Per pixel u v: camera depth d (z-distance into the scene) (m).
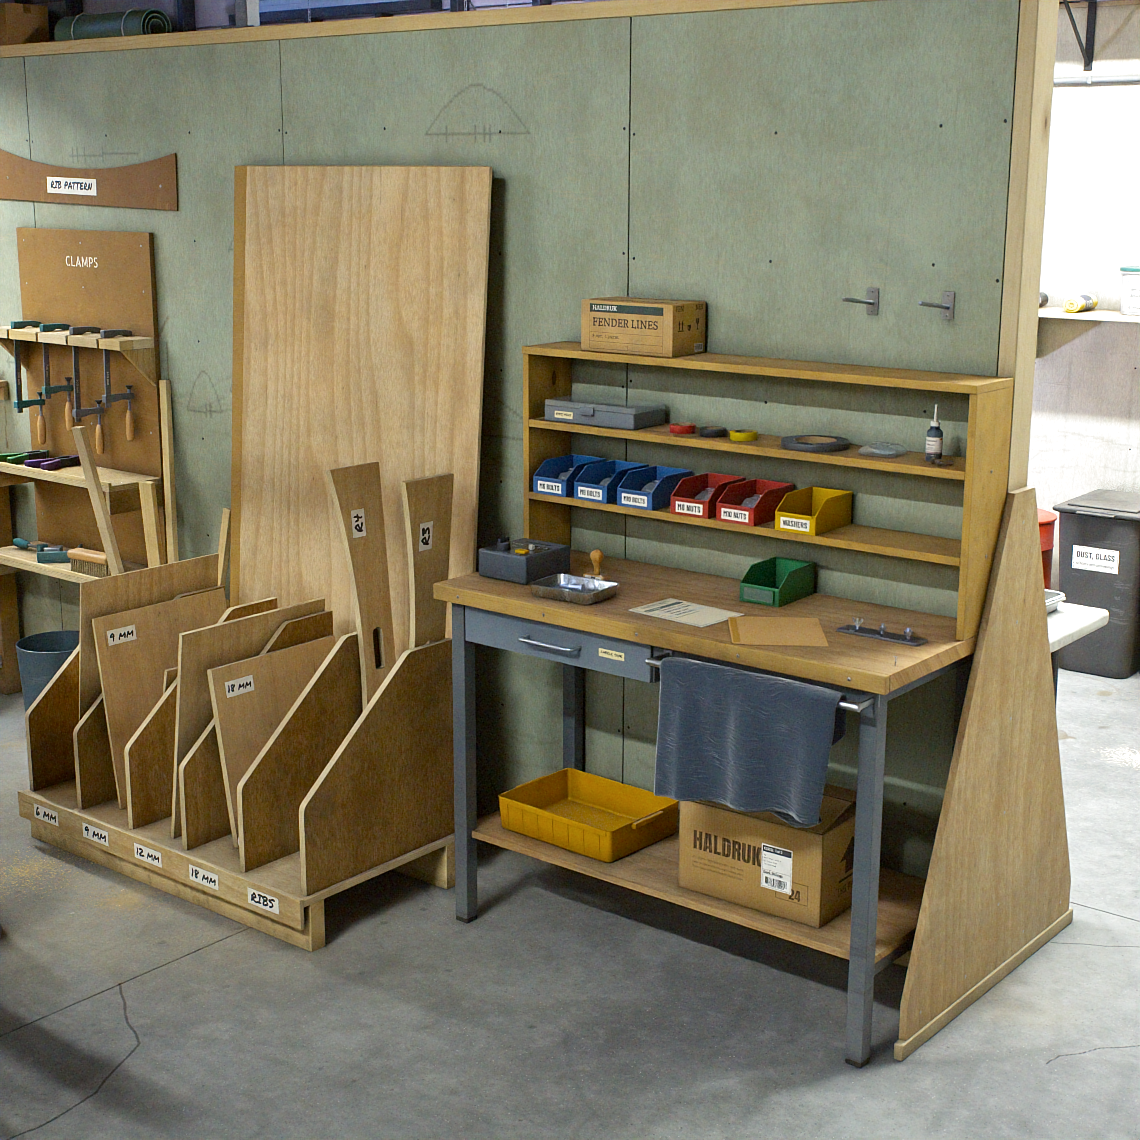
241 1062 3.552
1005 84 3.450
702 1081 3.482
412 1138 3.275
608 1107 3.385
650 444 4.176
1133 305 6.193
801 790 3.364
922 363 3.676
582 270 4.212
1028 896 3.983
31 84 5.485
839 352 3.799
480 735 4.723
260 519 4.905
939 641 3.541
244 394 4.893
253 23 4.860
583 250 4.199
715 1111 3.372
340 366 4.635
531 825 4.104
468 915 4.203
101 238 5.364
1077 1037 3.663
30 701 5.539
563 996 3.839
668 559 4.204
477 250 4.284
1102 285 6.445
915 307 3.663
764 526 3.818
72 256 5.475
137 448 5.438
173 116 5.076
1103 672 6.265
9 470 5.562
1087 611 4.262
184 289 5.185
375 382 4.557
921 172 3.599
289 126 4.772
